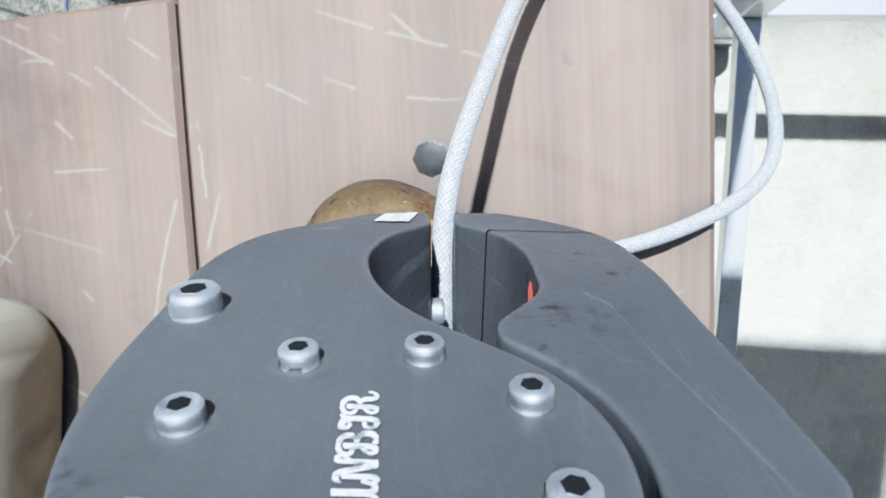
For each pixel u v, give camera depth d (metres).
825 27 0.882
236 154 0.213
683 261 0.191
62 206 0.228
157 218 0.222
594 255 0.087
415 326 0.065
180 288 0.068
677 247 0.191
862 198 0.900
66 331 0.234
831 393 0.939
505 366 0.058
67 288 0.232
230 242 0.218
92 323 0.232
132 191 0.222
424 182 0.203
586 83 0.190
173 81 0.215
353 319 0.067
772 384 0.953
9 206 0.233
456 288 0.121
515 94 0.194
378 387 0.054
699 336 0.063
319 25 0.203
